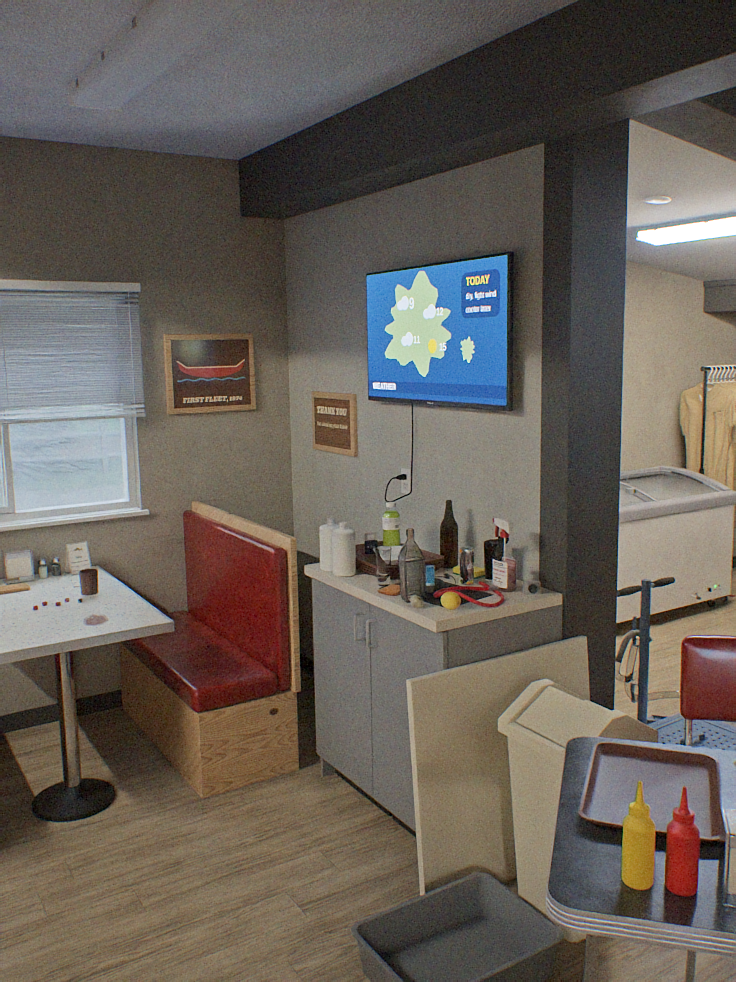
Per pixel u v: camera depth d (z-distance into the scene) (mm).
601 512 3128
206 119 3676
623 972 2526
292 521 4882
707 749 2262
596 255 2968
